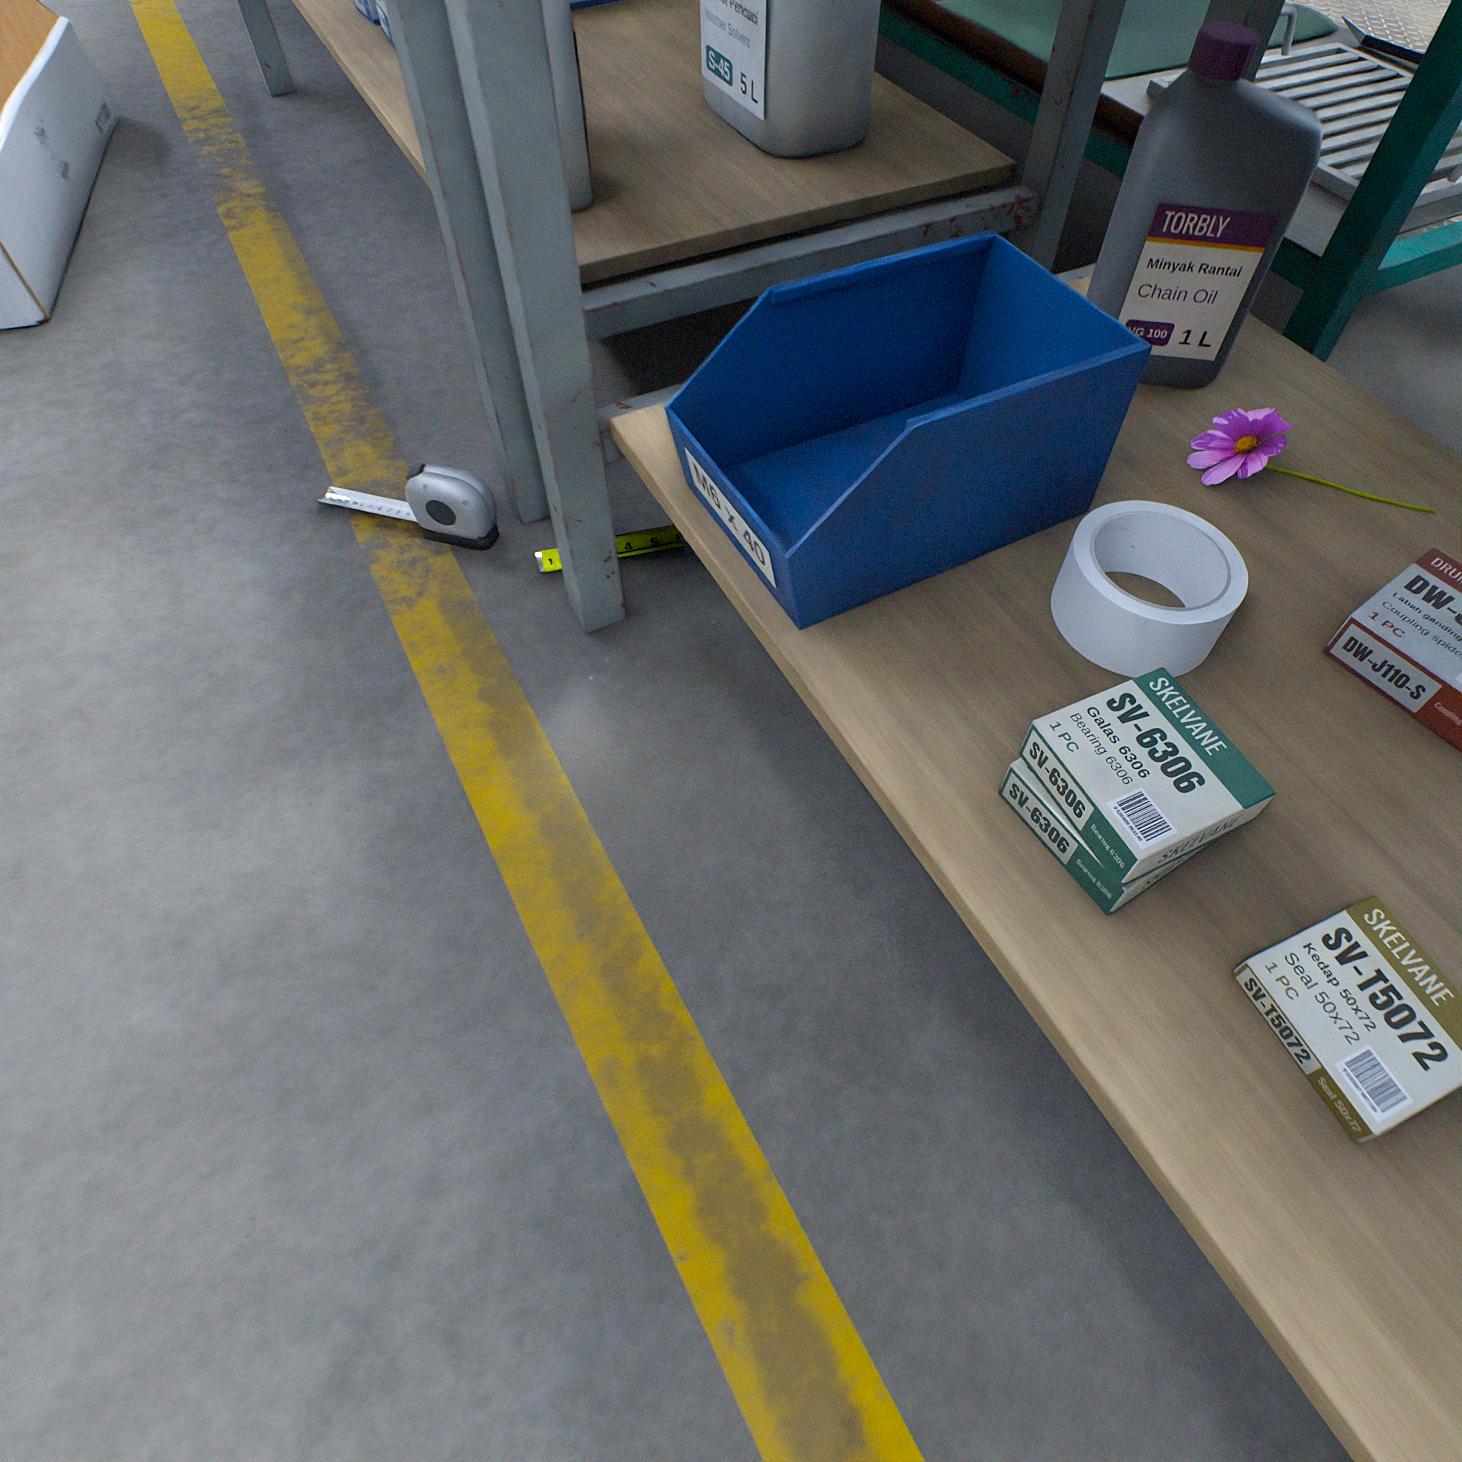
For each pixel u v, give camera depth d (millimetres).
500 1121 581
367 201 1288
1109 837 414
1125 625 507
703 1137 580
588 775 737
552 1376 503
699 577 870
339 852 688
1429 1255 361
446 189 646
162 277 1154
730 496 529
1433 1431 327
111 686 772
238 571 855
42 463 936
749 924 667
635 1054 609
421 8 563
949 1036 624
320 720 759
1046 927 440
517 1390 499
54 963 630
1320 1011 401
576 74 759
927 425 468
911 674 529
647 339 1103
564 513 710
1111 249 646
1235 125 561
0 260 1016
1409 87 750
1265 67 1152
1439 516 631
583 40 1100
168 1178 554
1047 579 579
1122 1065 402
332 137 1408
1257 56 725
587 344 613
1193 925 443
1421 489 648
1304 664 545
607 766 742
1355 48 1235
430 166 648
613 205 851
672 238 818
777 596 553
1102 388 522
